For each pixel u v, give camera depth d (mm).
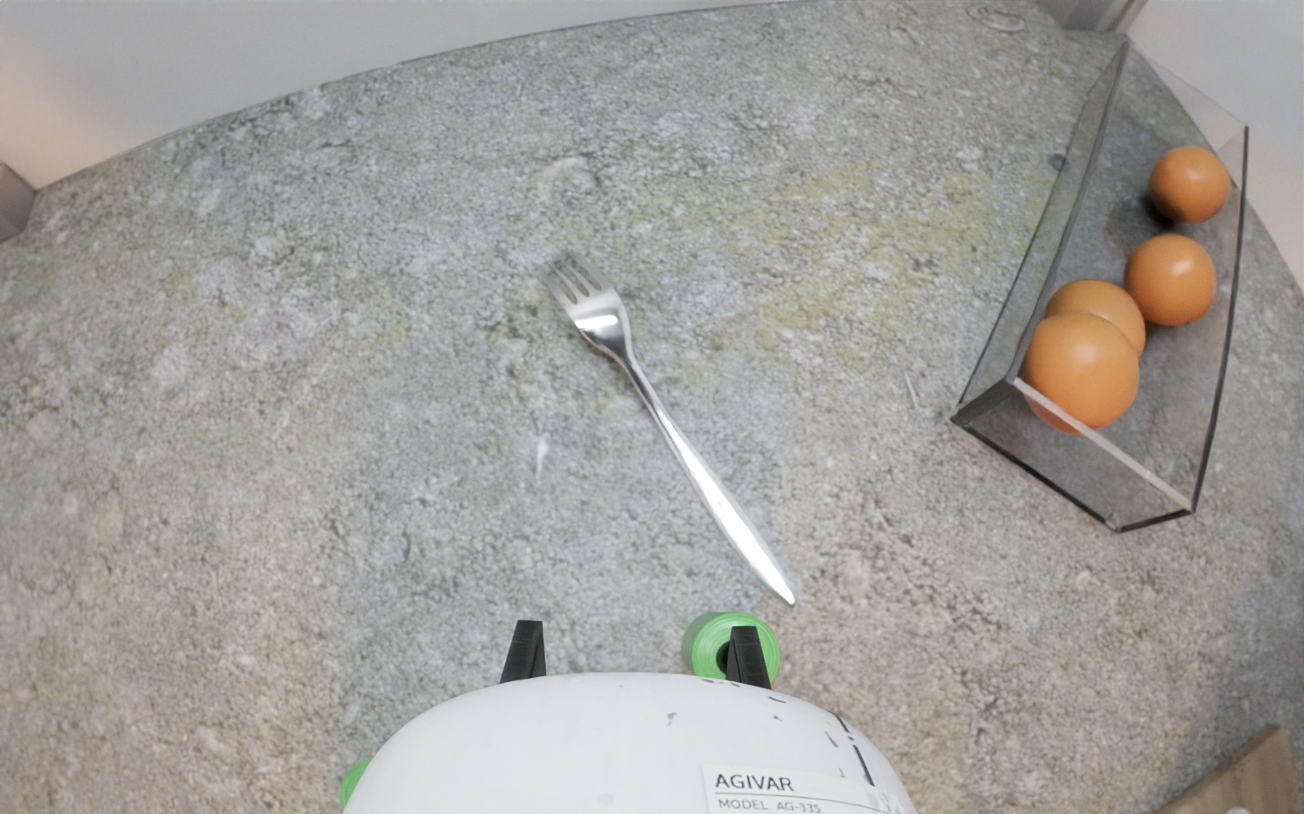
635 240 304
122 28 245
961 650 239
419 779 54
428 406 266
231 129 324
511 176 316
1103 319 222
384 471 253
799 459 267
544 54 354
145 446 247
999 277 311
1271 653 238
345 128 325
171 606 221
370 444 257
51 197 301
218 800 192
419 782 54
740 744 59
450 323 282
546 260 297
